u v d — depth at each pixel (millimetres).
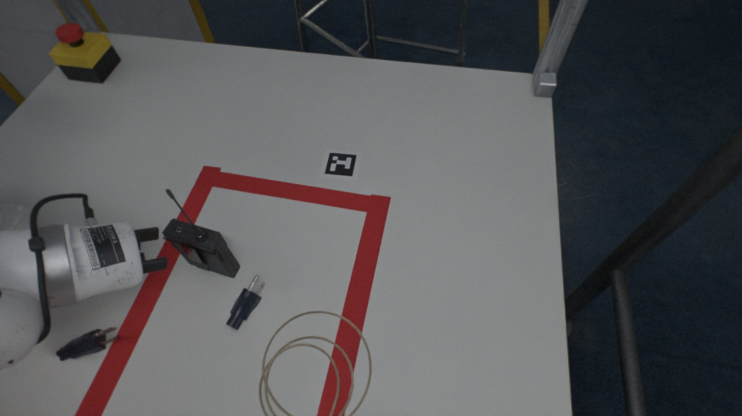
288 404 438
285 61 750
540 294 494
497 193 576
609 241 1443
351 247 537
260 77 729
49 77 747
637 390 783
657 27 2083
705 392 1176
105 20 1153
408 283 507
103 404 445
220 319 491
